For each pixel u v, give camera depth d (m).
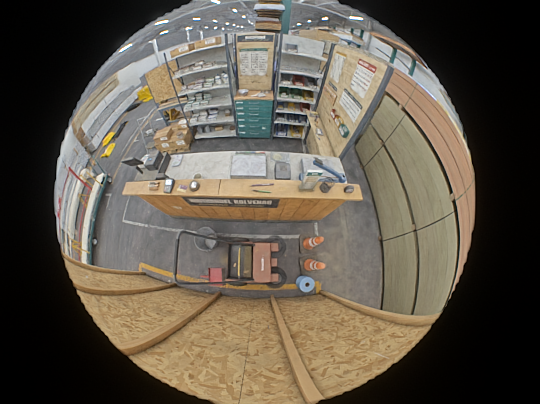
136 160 0.868
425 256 0.790
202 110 2.111
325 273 1.663
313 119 1.745
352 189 0.929
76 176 0.949
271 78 1.694
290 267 1.704
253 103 1.865
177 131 2.285
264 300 1.411
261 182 0.992
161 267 1.573
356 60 0.631
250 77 1.674
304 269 1.673
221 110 2.274
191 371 0.154
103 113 2.495
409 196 1.235
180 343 0.344
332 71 1.107
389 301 1.169
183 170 1.212
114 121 3.608
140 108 3.822
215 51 1.165
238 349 0.425
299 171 1.239
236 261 1.659
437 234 0.661
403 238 1.300
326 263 1.723
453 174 0.397
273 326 0.737
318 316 0.832
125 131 3.081
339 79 1.031
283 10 1.318
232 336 0.562
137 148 2.597
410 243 1.138
